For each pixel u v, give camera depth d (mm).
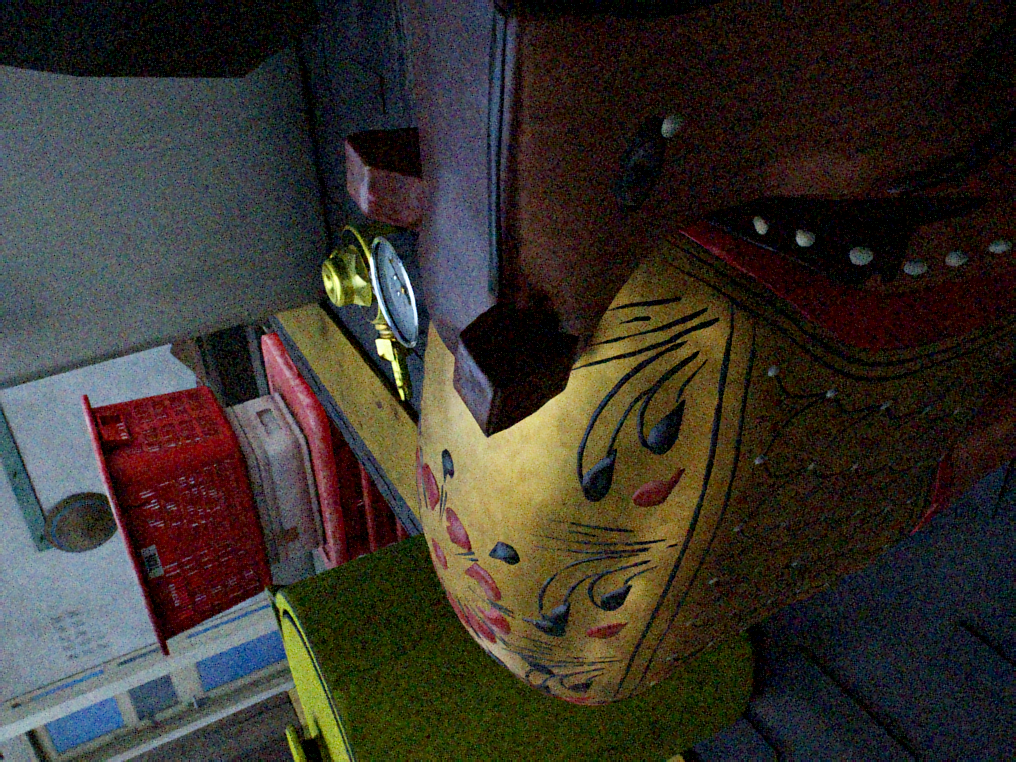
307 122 672
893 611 275
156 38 71
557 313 102
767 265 104
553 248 95
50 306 644
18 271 624
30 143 593
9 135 585
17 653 5635
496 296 100
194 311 696
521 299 100
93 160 615
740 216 106
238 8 71
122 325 675
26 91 579
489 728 297
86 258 641
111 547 5612
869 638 288
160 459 2196
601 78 83
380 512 2549
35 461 5139
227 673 6666
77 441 5202
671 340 103
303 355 951
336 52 586
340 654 298
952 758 270
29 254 623
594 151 88
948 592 253
